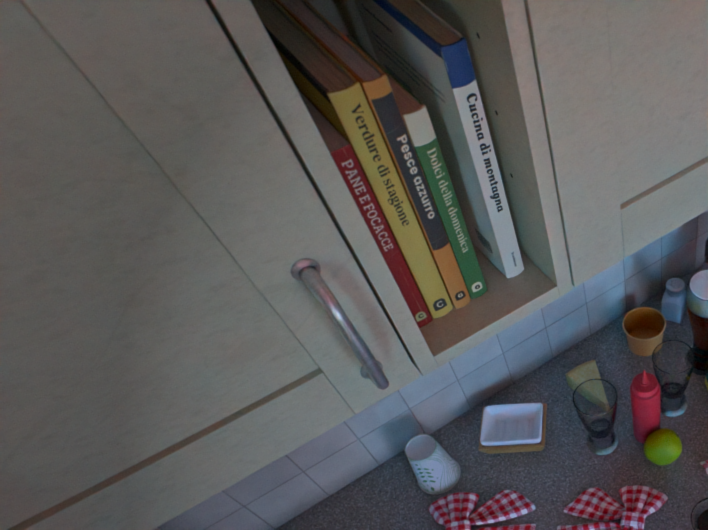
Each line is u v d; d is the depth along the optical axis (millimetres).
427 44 503
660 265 1376
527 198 615
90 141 366
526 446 1190
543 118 534
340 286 515
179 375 488
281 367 540
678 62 600
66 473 486
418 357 623
